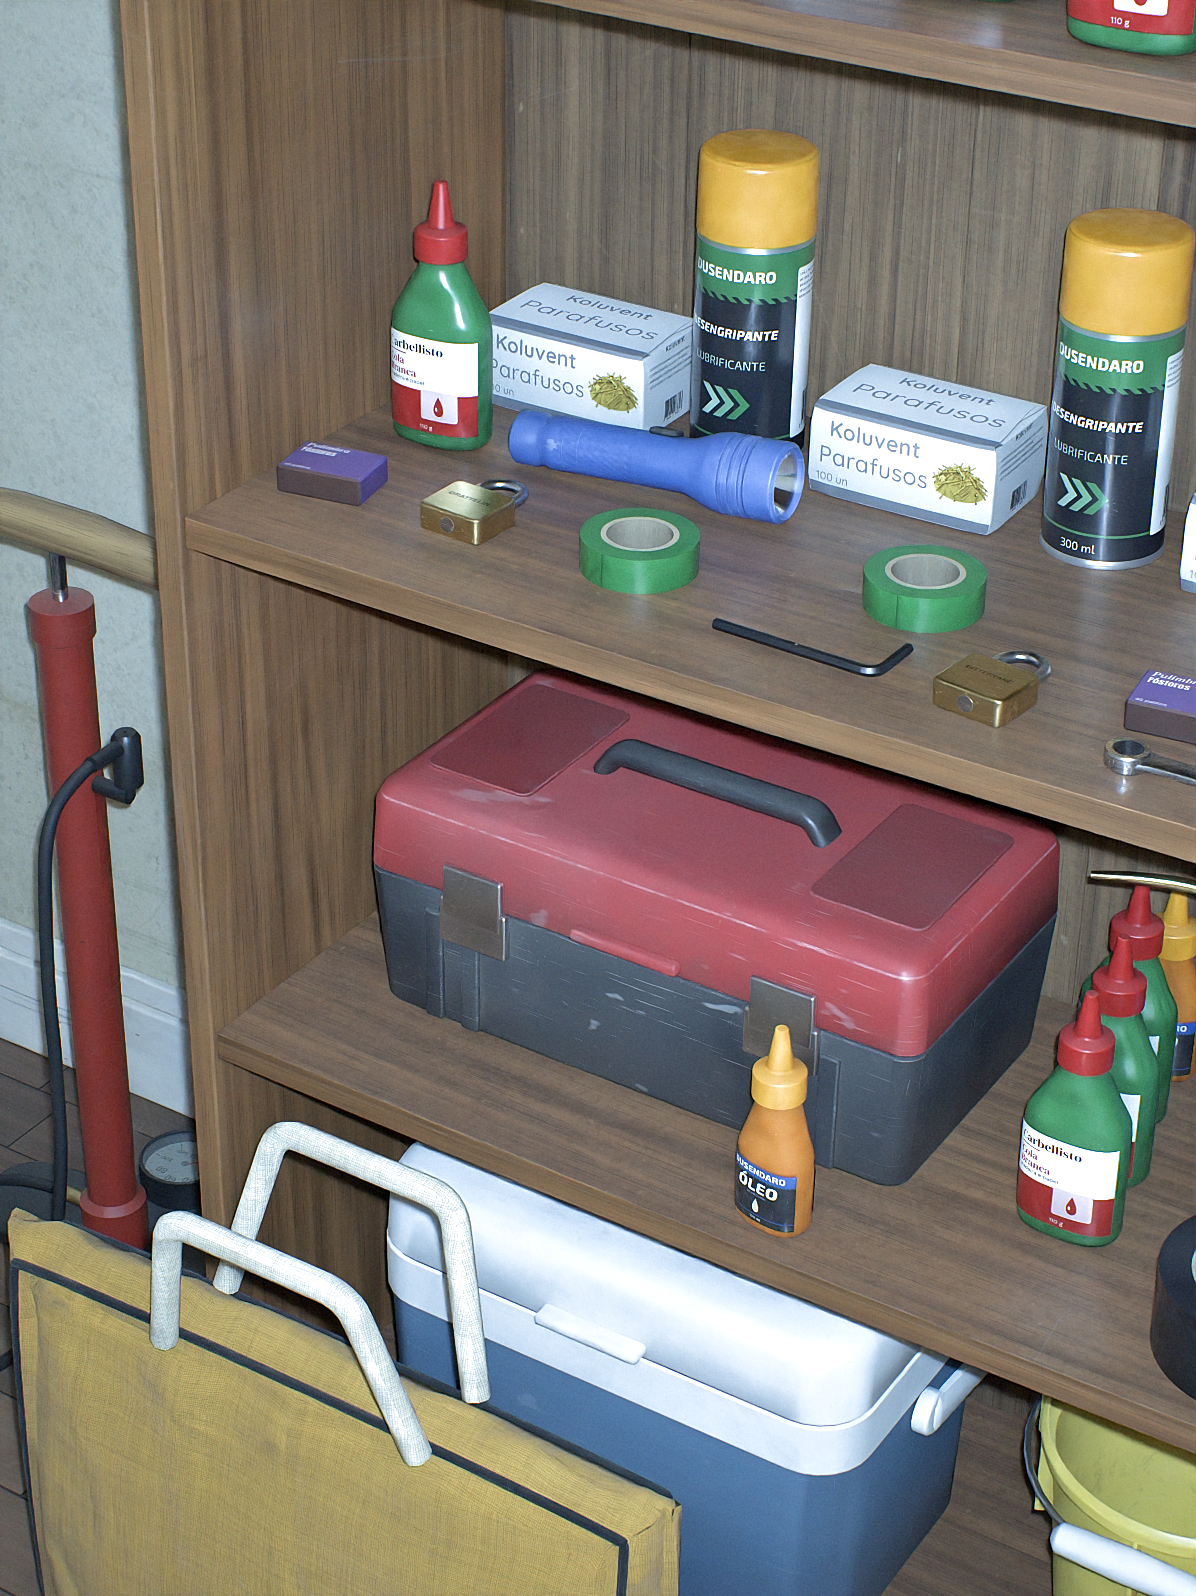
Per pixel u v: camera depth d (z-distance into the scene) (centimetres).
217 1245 158.2
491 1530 160.3
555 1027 177.1
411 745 190.3
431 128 173.2
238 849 177.2
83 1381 174.1
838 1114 167.8
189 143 155.2
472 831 173.7
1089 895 180.3
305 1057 178.7
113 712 224.5
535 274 182.9
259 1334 167.8
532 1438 161.8
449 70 173.1
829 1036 165.3
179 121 154.1
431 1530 162.0
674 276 177.6
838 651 151.9
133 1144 218.7
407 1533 162.8
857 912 165.2
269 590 172.5
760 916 165.3
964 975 165.7
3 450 218.9
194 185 156.5
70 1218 225.1
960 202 165.4
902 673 149.9
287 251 164.9
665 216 176.1
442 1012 180.9
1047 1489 175.3
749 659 151.0
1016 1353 157.1
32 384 214.4
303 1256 196.8
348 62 164.7
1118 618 155.1
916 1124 166.7
